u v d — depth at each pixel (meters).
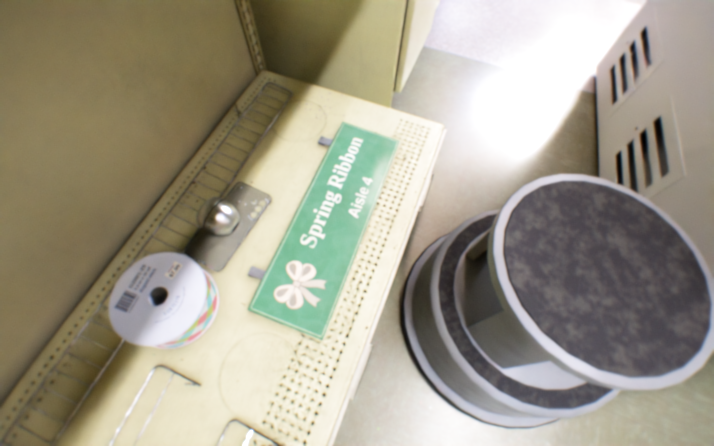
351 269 0.566
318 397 0.474
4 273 0.415
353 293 0.547
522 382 0.501
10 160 0.381
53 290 0.487
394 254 0.580
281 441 0.448
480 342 0.513
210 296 0.504
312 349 0.505
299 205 0.622
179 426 0.453
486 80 1.066
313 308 0.529
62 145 0.431
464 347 0.522
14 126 0.373
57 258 0.477
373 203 0.623
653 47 0.803
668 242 0.422
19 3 0.339
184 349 0.500
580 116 1.001
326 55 0.835
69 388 0.471
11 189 0.392
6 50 0.343
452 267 0.584
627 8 1.279
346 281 0.556
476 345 0.525
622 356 0.357
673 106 0.680
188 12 0.546
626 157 0.785
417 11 0.710
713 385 0.658
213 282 0.544
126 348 0.499
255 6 0.792
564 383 0.501
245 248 0.580
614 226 0.432
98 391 0.471
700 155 0.578
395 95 1.025
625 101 0.859
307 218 0.599
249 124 0.713
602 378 0.348
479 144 0.941
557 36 1.184
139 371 0.484
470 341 0.527
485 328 0.479
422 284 0.640
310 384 0.482
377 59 0.788
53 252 0.468
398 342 0.689
